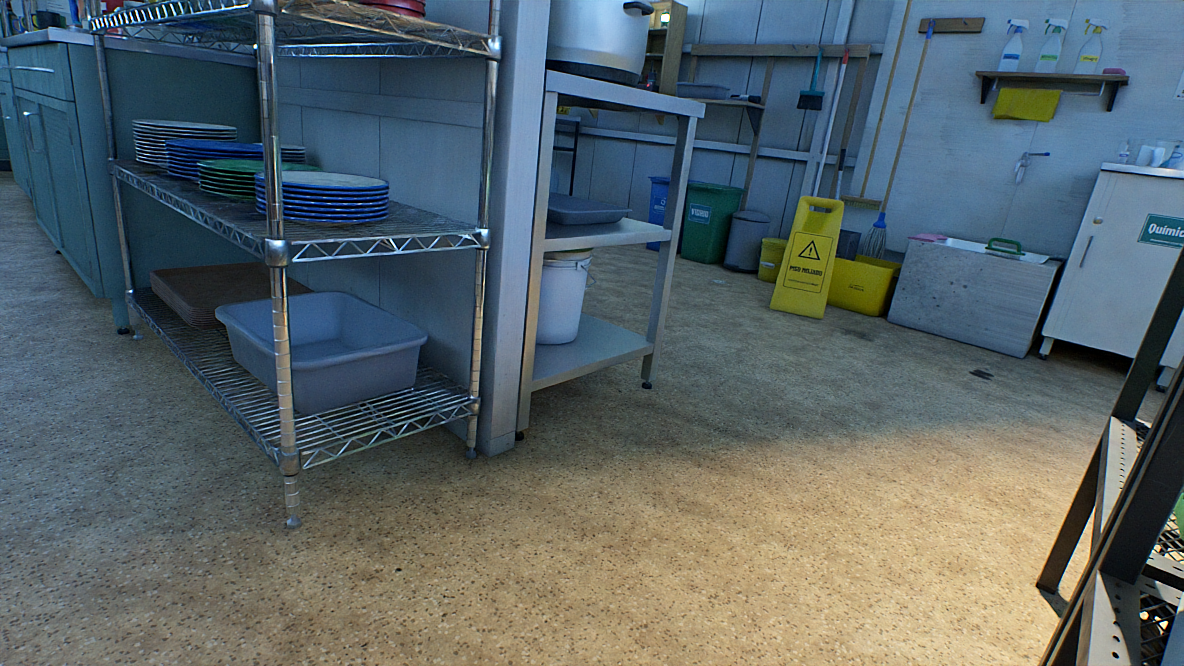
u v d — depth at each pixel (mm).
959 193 3246
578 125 5007
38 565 952
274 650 859
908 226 3447
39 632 837
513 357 1380
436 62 1312
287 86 1839
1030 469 1673
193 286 1727
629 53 1465
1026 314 2676
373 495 1234
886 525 1335
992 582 1183
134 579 951
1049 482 1611
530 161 1241
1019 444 1826
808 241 2993
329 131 1700
